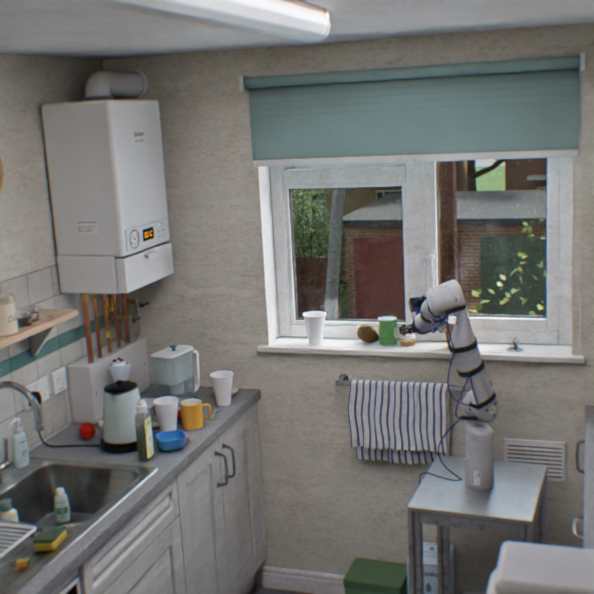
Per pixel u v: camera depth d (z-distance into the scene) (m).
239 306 3.683
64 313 3.139
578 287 3.251
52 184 3.257
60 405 3.364
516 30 3.130
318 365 3.631
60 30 2.361
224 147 3.556
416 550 2.922
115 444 3.105
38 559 2.390
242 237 3.614
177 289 3.754
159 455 3.065
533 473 3.103
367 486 3.678
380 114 3.317
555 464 3.407
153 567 2.866
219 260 3.667
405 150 3.317
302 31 2.017
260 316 3.663
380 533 3.705
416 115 3.278
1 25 2.165
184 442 3.102
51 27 2.273
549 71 3.111
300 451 3.738
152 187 3.440
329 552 3.798
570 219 3.334
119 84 3.404
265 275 3.626
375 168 3.519
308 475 3.751
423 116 3.271
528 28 3.117
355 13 2.329
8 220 3.059
